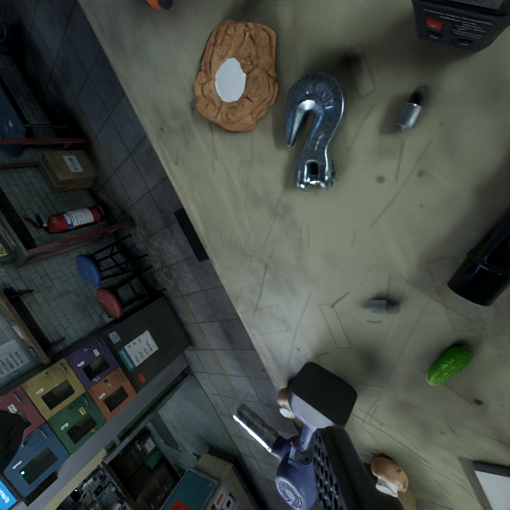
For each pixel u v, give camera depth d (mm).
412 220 236
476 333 245
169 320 2323
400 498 361
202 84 271
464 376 268
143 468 4752
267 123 272
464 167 202
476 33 147
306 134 255
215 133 311
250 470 2904
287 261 330
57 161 1926
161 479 4525
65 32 1681
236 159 310
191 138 334
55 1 1618
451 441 307
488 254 188
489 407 267
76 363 1710
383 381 325
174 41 292
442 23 151
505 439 271
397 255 255
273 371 439
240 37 233
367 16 197
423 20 155
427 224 231
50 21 1715
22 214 1912
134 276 2138
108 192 2173
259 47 228
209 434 3128
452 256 230
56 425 1560
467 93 185
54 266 1984
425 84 195
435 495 355
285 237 317
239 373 2209
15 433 83
